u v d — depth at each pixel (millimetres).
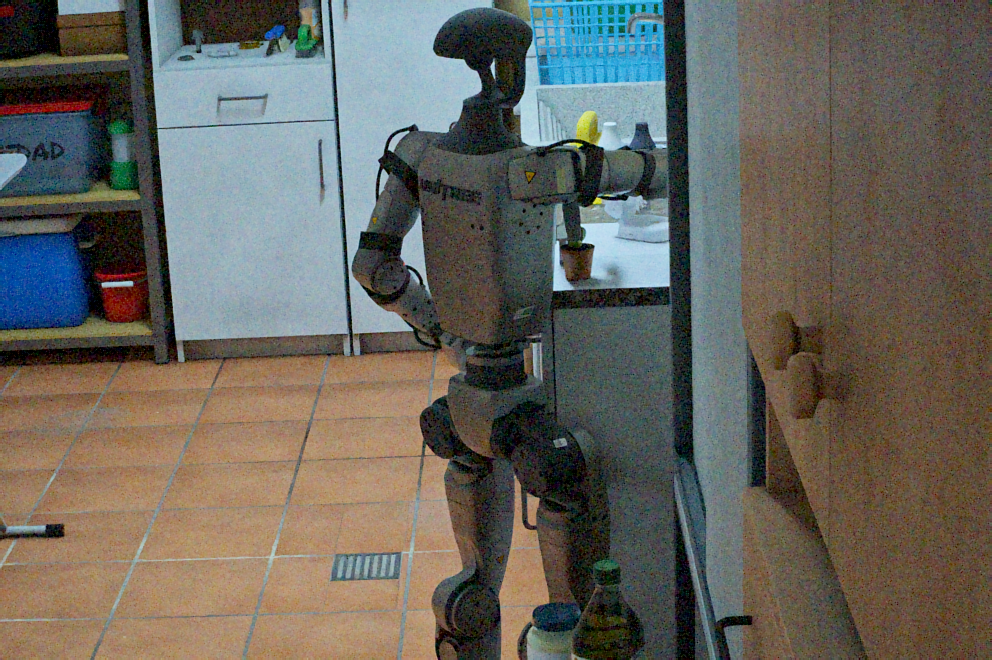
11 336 5780
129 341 5779
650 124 4835
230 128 5583
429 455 4972
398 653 3901
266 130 5584
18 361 5883
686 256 2648
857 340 1067
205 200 5643
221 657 3908
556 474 2948
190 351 5825
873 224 1001
